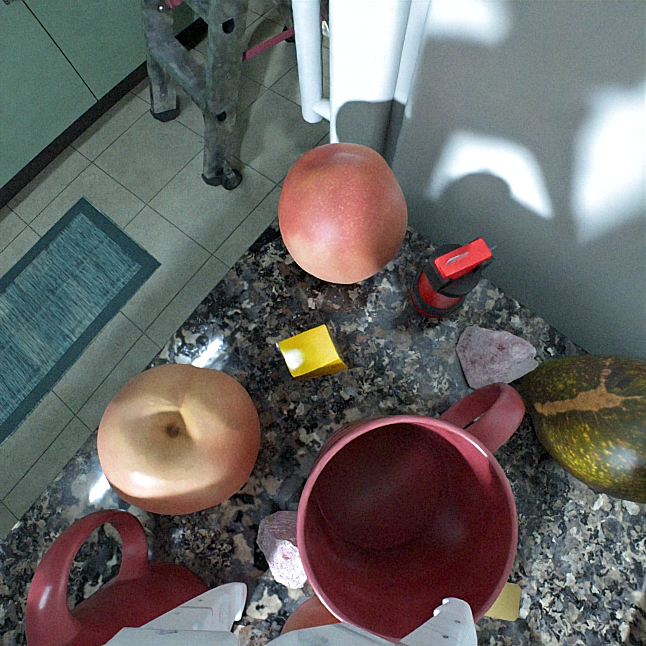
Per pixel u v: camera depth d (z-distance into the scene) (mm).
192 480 157
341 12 198
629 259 207
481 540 147
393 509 213
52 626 127
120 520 183
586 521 211
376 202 193
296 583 185
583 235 218
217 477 164
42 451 1049
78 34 1090
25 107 1094
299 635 65
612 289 236
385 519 211
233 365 240
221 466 165
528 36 149
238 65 932
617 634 195
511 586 200
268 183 1290
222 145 1138
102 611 149
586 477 172
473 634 90
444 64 187
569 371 191
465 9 157
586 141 170
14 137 1119
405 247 262
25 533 212
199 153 1331
